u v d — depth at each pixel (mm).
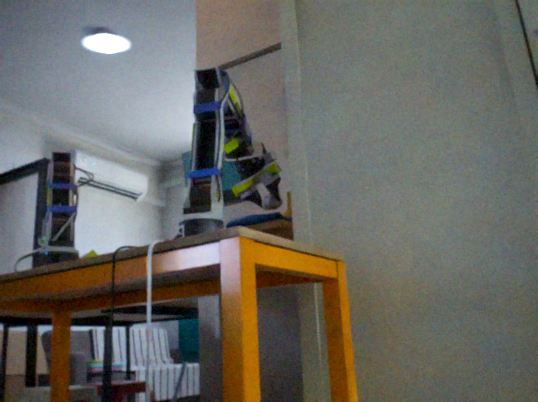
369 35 1218
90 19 3419
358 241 1123
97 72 4074
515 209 977
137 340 4923
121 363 4071
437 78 1110
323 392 1091
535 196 956
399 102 1143
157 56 3901
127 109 4717
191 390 4711
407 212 1082
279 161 1771
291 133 1263
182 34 3647
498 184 1002
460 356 972
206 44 2148
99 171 5010
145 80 4234
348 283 1115
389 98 1158
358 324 1085
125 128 5111
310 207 1201
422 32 1150
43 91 4309
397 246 1077
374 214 1118
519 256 956
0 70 3935
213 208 1039
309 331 1129
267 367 1630
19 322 1982
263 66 1894
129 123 5005
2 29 3429
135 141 5435
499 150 1014
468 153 1044
